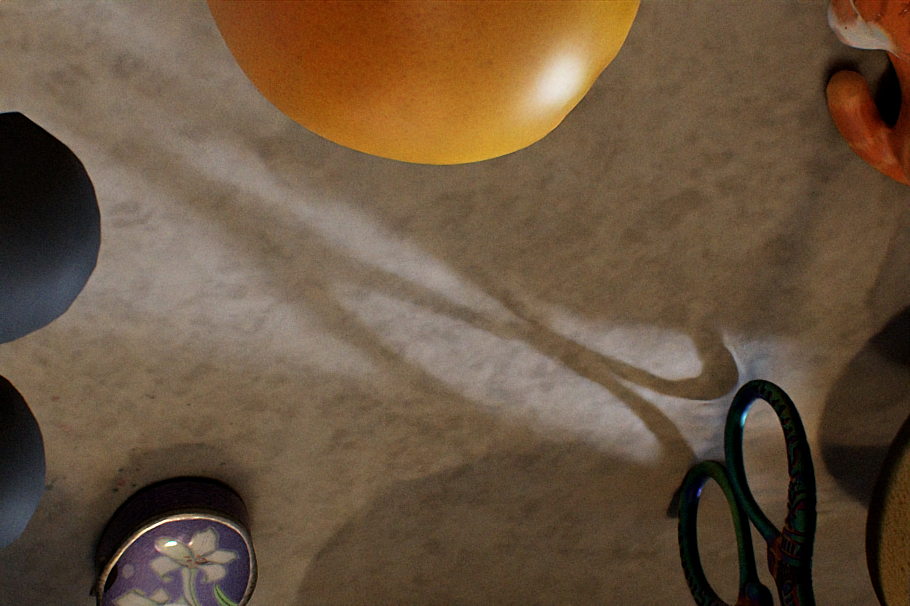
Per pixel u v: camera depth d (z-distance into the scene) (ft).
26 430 0.338
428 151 0.934
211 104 1.150
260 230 1.227
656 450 1.452
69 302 0.309
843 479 1.521
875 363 1.429
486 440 1.408
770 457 1.480
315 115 0.926
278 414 1.348
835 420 1.463
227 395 1.325
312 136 1.181
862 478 1.525
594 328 1.347
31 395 1.291
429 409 1.373
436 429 1.389
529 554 1.512
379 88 0.893
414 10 0.869
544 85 0.911
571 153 1.230
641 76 1.196
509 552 1.506
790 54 1.206
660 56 1.188
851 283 1.364
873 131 1.225
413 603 1.529
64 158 0.304
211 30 1.113
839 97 1.205
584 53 0.915
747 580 1.372
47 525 1.385
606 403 1.404
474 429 1.397
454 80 0.891
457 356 1.341
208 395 1.322
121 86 1.129
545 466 1.441
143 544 1.359
